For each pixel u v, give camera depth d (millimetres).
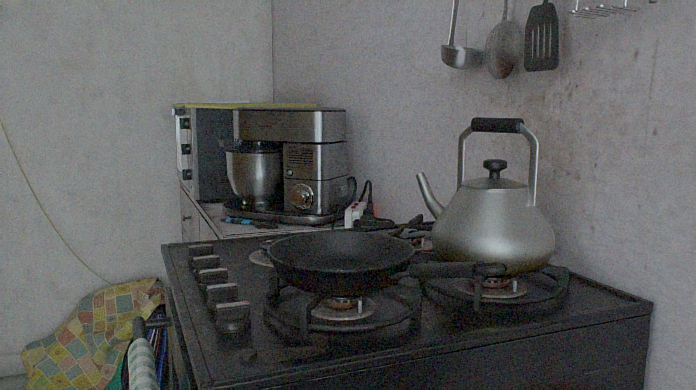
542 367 675
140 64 2334
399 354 594
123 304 2273
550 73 911
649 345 763
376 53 1517
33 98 2204
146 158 2399
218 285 721
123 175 2373
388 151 1481
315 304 643
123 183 2378
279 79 2453
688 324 708
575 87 863
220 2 2418
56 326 2363
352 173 1725
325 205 1517
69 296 2365
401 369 597
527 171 976
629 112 772
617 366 726
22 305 2301
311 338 627
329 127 1500
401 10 1370
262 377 537
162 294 2176
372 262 771
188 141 1893
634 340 731
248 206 1622
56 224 2303
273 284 758
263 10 2493
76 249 2347
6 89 2165
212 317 687
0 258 2245
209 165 1835
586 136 848
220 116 1825
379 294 773
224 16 2433
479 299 713
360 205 1541
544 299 724
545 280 838
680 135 703
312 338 627
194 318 684
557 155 906
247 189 1597
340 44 1759
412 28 1325
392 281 663
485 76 1073
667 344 737
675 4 700
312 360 562
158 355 2027
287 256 751
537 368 672
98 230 2369
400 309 717
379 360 585
